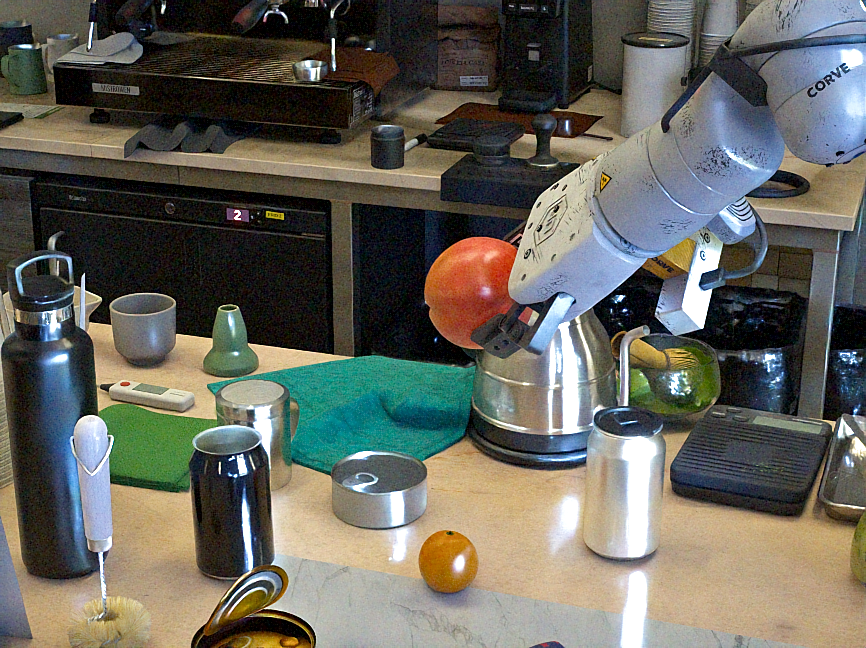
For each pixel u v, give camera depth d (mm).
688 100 951
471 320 1129
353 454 1437
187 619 1239
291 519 1395
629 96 2922
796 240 2546
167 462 1479
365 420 1569
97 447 1146
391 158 2733
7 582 1179
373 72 2898
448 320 1138
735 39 897
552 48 3134
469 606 1255
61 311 1223
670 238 997
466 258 1128
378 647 1199
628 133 2946
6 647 1200
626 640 1209
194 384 1680
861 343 3121
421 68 3154
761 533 1375
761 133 936
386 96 2977
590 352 1476
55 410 1233
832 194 2607
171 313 1712
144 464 1475
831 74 857
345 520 1387
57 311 1221
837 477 1474
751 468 1430
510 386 1477
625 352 1446
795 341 2691
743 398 2665
